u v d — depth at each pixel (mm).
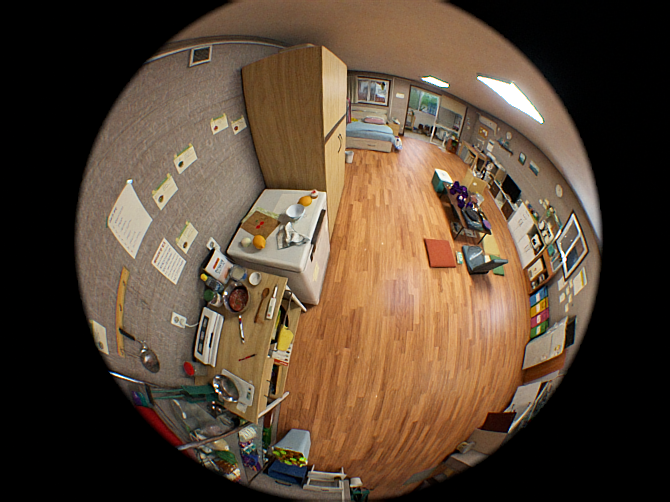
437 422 557
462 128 3607
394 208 2389
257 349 641
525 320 1008
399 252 1933
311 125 879
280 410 836
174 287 500
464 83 925
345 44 755
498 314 1282
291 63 481
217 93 428
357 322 1464
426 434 450
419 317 1456
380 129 3365
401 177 2937
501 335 1072
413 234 2099
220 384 426
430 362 1139
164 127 221
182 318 512
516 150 1594
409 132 5245
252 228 1015
